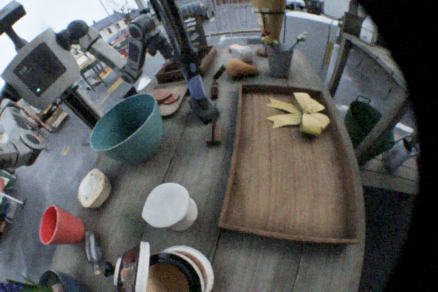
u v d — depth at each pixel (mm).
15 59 241
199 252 218
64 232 257
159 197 218
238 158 278
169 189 219
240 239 209
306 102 253
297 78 339
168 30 202
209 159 308
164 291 187
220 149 311
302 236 151
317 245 149
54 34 300
